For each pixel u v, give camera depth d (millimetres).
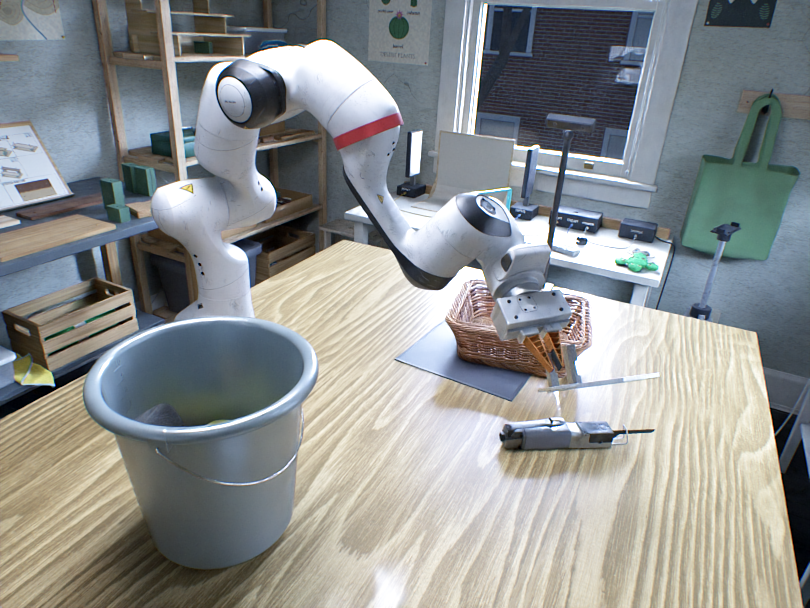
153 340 806
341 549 812
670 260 2703
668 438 1085
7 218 1930
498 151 2772
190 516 700
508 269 859
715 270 2079
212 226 1118
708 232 2482
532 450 1032
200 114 986
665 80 2425
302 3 3108
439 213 887
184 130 2636
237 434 630
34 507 846
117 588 734
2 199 2020
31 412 1047
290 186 3612
